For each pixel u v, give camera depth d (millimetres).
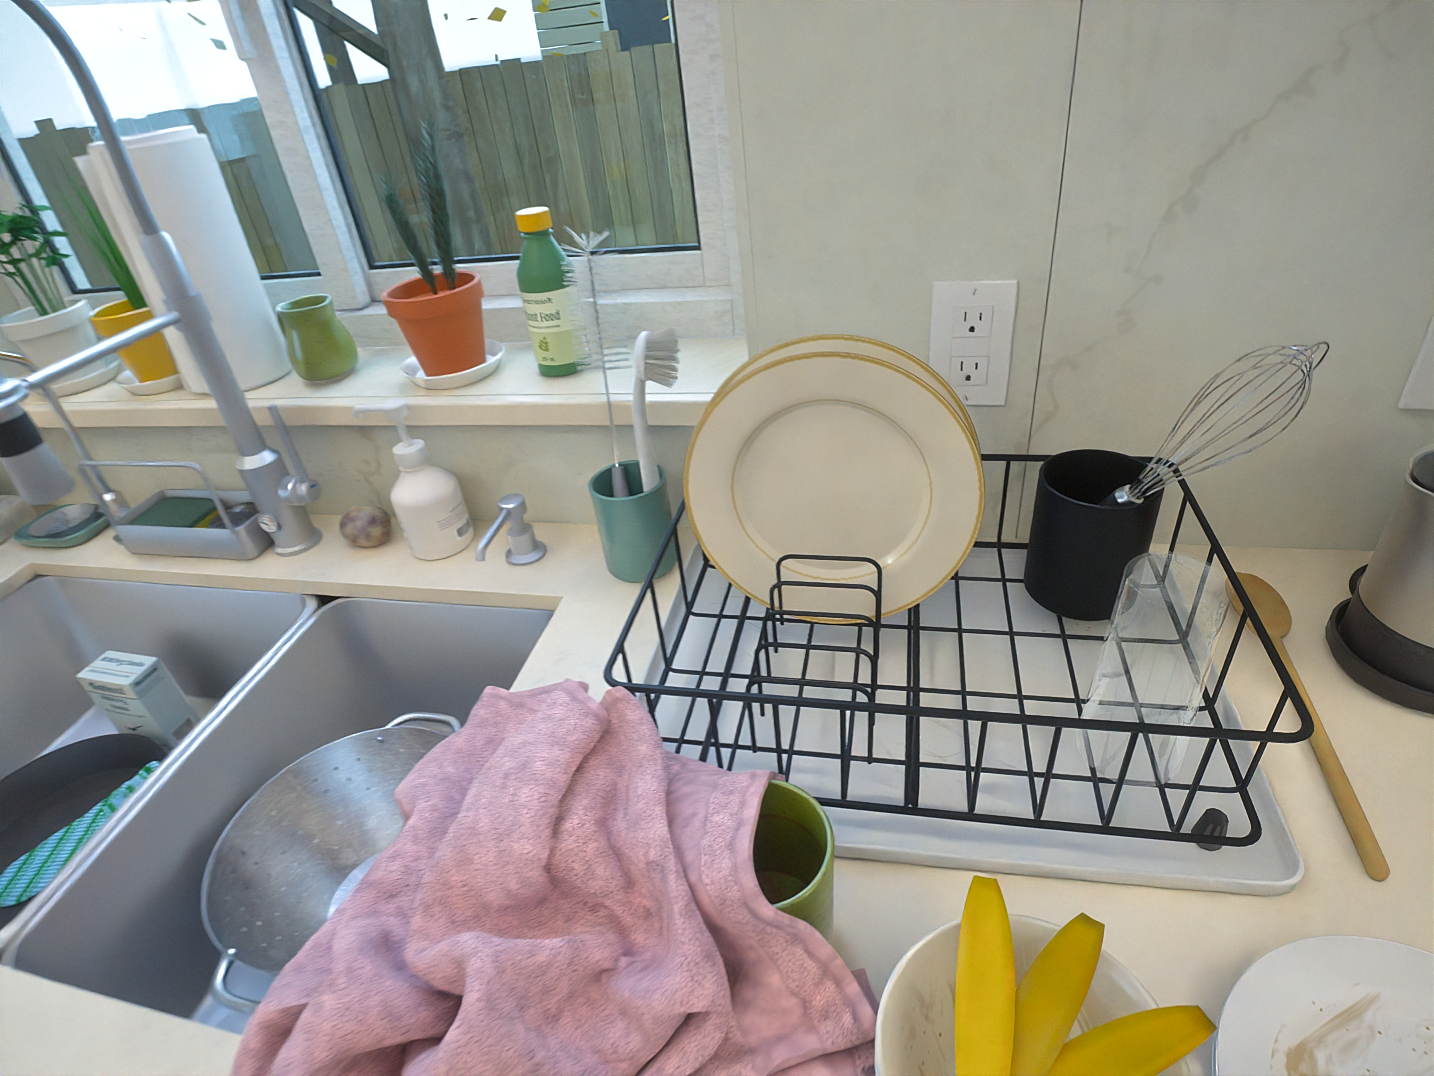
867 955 445
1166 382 652
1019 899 463
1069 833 493
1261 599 651
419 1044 397
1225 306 608
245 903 662
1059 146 570
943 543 587
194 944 663
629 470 778
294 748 781
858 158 605
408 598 815
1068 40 531
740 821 400
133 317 871
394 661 879
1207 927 435
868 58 564
